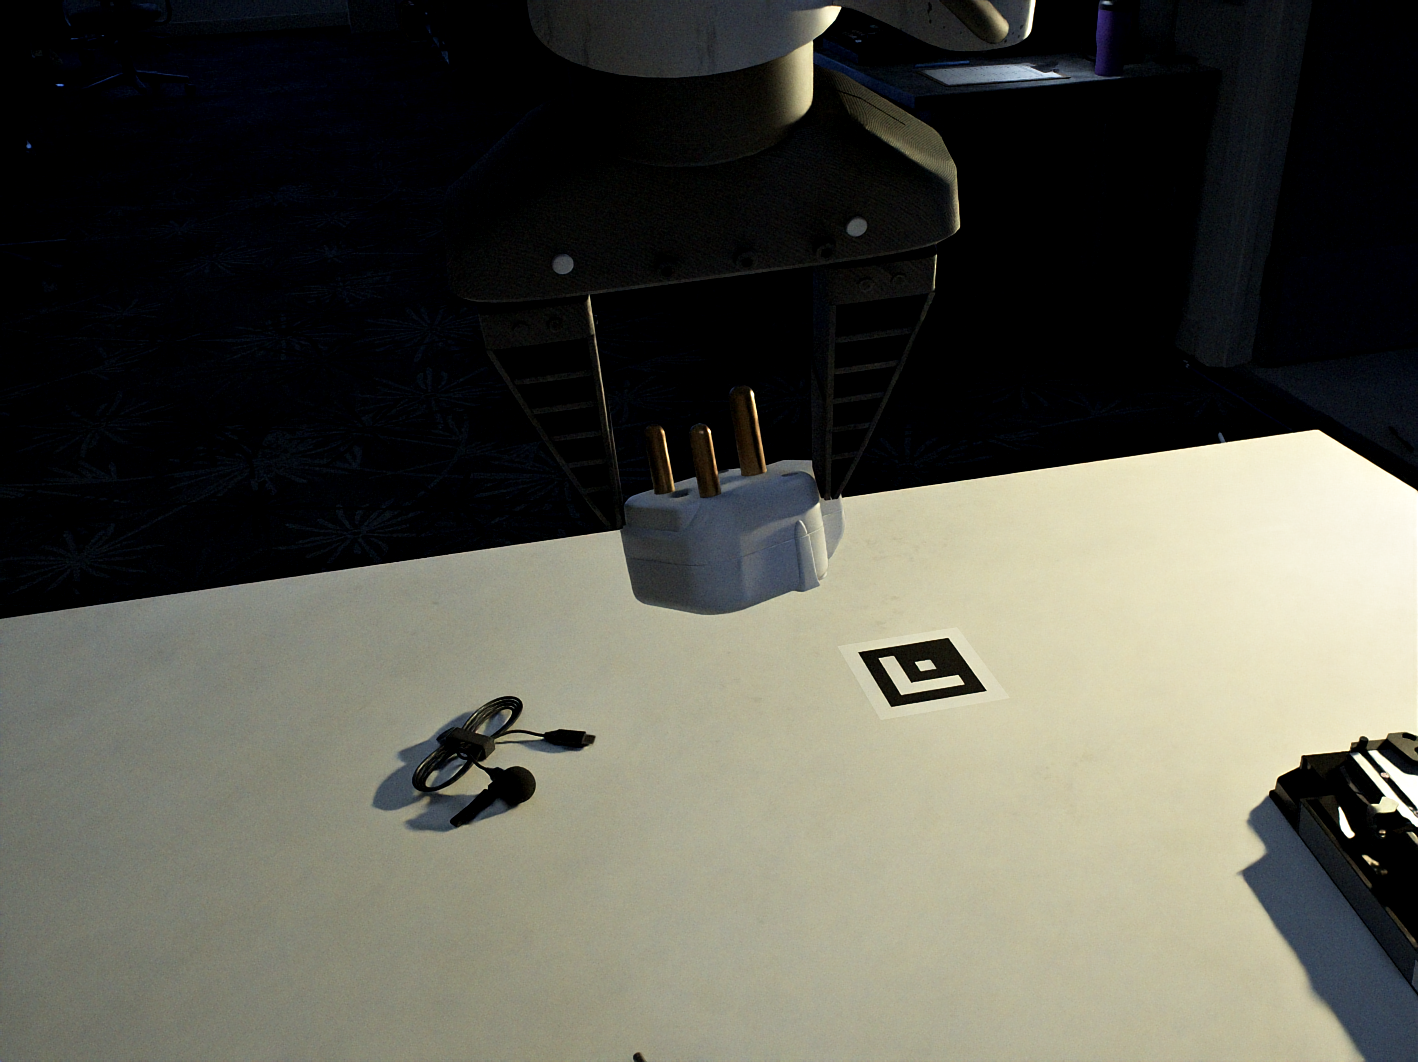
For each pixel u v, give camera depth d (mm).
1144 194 3441
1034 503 1158
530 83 7748
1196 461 1219
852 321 386
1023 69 3387
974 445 3191
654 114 307
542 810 823
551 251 339
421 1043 669
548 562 1096
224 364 3851
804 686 929
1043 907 736
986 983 690
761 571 418
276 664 976
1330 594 1011
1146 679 922
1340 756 801
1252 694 903
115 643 1009
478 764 845
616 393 3555
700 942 722
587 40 292
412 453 3262
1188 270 3619
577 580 1068
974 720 888
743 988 693
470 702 926
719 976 701
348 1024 681
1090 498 1163
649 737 884
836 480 432
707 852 784
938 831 793
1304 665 930
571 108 340
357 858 790
